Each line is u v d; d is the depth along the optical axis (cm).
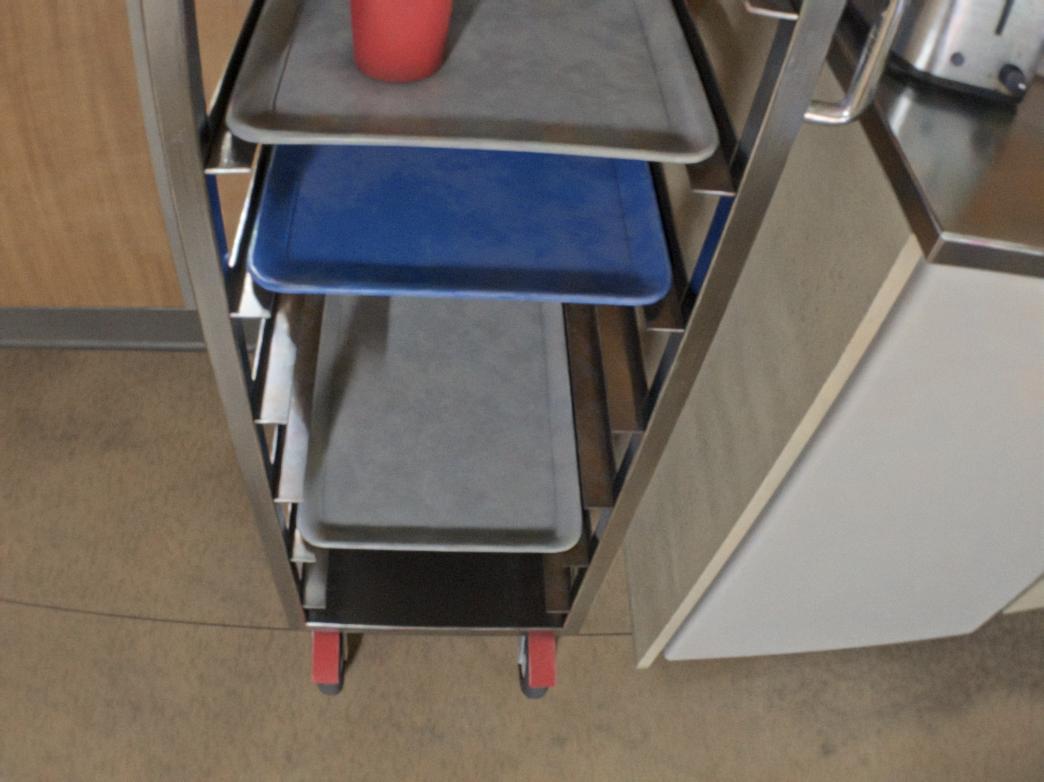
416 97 54.7
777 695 124.9
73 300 139.2
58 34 96.7
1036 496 88.6
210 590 125.3
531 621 109.8
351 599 108.8
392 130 52.4
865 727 122.3
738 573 98.0
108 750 107.9
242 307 59.8
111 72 103.5
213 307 58.6
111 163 116.4
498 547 92.8
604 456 87.0
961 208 53.6
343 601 108.5
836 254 67.4
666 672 125.8
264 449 75.1
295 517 93.7
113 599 121.9
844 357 66.6
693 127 54.6
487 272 64.1
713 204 98.3
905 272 58.8
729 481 91.3
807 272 73.1
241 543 130.5
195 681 116.7
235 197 124.2
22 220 123.0
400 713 118.2
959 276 58.6
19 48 97.0
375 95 54.5
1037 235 53.5
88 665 115.0
